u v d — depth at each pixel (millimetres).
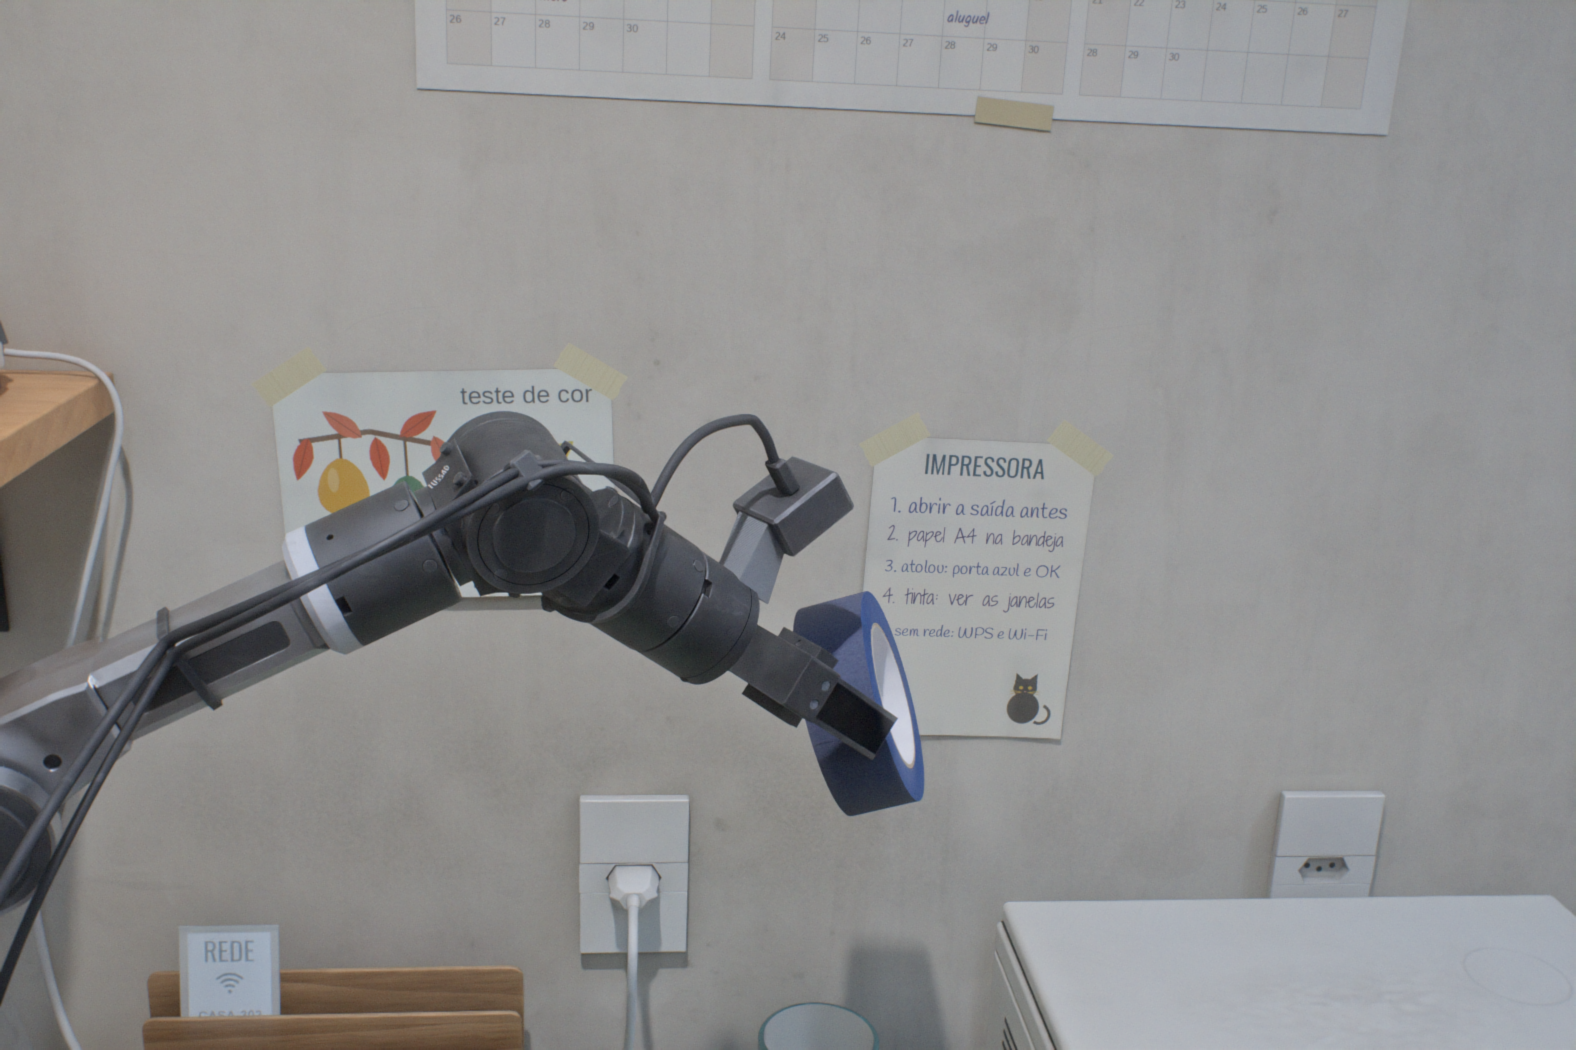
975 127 930
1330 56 934
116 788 1010
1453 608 1057
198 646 602
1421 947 970
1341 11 927
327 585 625
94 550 921
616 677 1018
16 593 965
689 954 1087
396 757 1021
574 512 644
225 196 903
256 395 940
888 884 1084
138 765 1007
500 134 907
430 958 1069
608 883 1045
